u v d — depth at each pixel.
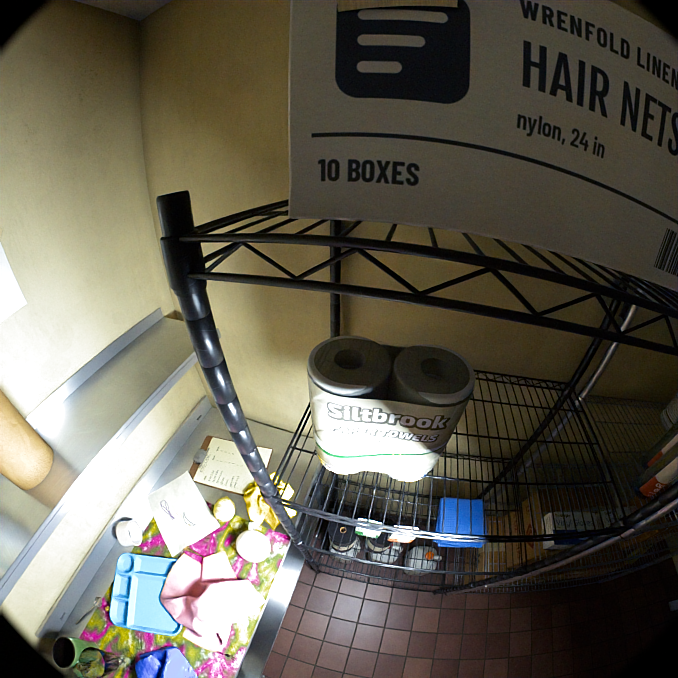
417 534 0.347
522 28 0.072
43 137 0.262
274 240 0.138
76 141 0.347
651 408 0.528
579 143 0.102
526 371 0.639
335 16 0.091
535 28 0.069
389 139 0.136
